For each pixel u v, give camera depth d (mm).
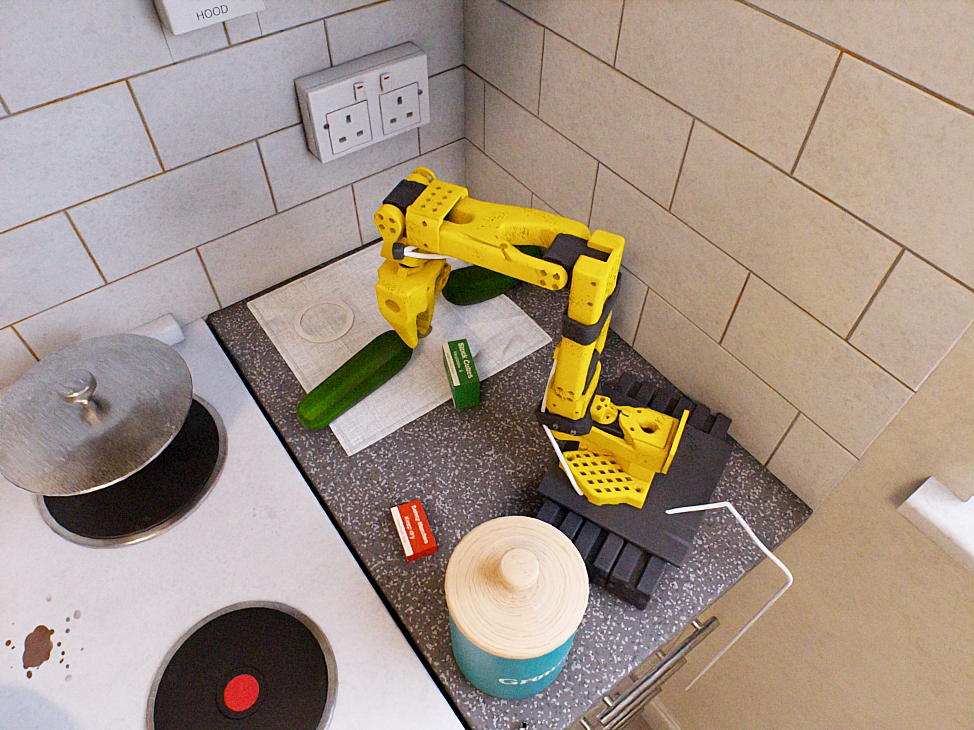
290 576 636
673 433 604
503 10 720
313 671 576
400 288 574
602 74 644
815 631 785
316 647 589
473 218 523
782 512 685
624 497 629
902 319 504
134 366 651
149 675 579
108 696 568
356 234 907
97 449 595
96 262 709
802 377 614
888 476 591
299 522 671
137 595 622
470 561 505
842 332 555
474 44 793
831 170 496
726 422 705
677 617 618
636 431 604
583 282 483
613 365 802
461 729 557
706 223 624
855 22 433
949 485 543
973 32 381
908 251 478
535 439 737
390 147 847
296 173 788
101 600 619
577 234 511
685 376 757
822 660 800
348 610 617
